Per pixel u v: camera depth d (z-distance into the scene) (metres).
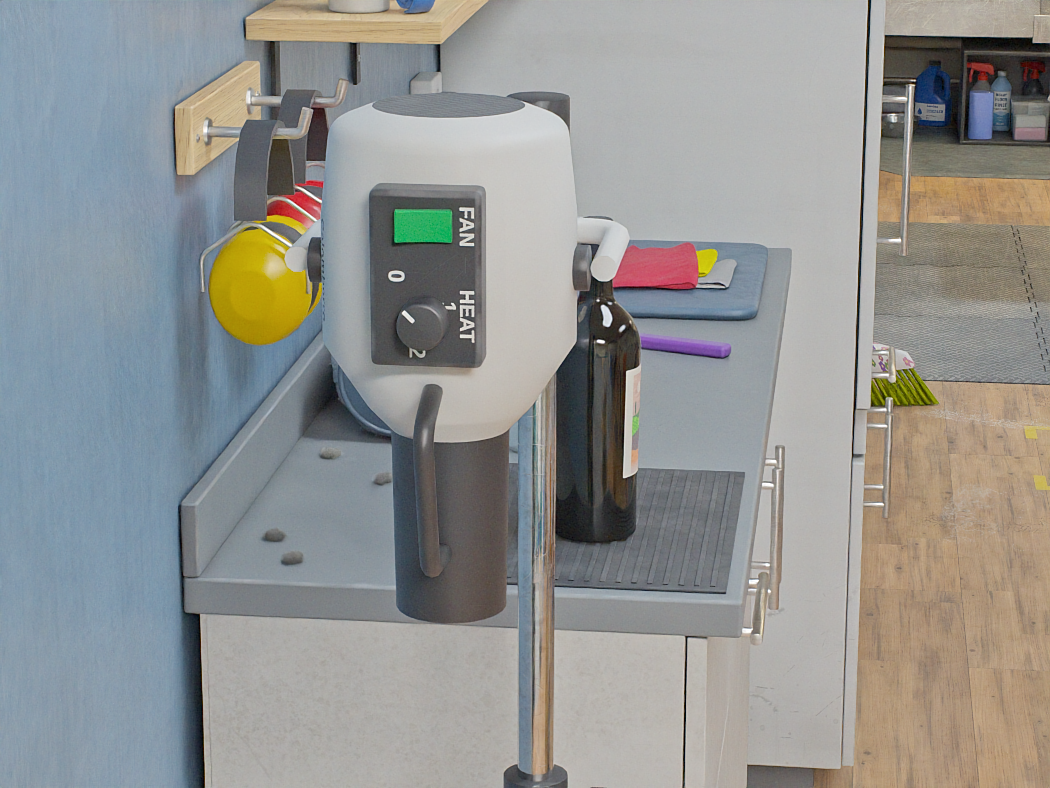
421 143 1.529
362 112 1.579
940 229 8.100
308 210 2.526
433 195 1.511
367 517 2.599
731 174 3.789
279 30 2.600
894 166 9.078
